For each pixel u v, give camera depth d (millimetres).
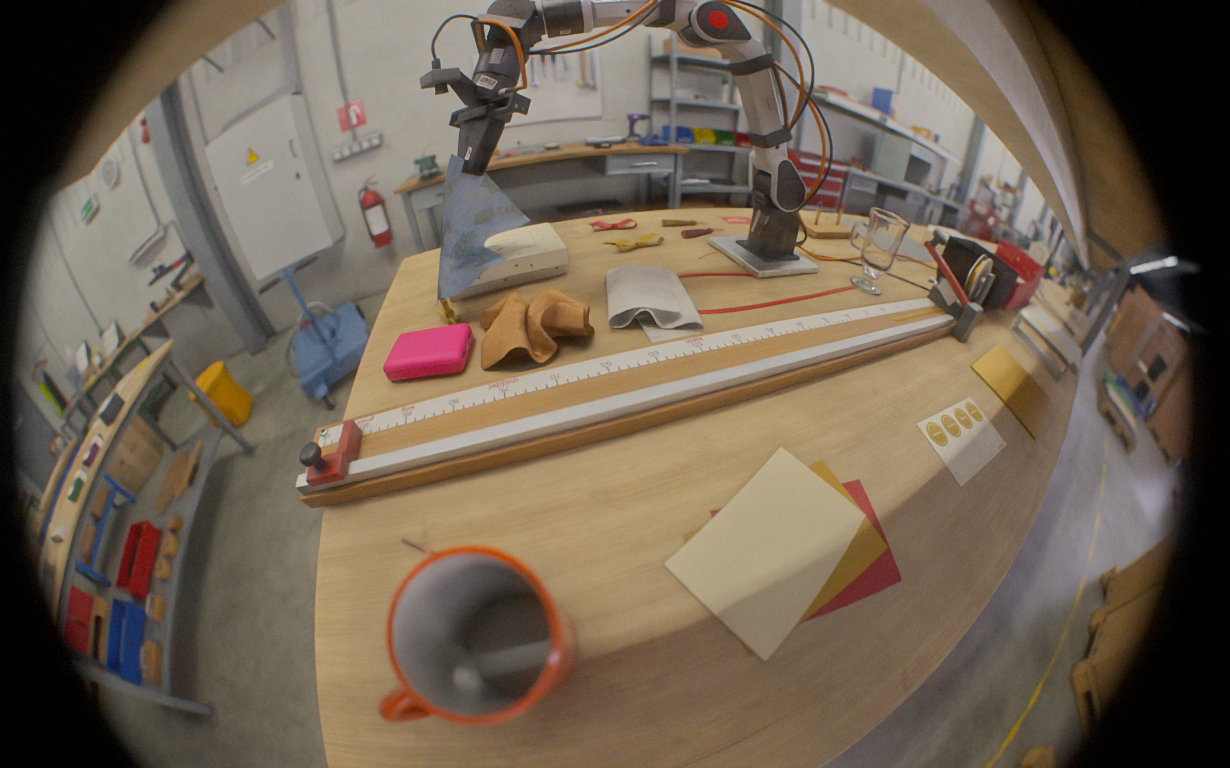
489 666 169
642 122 2149
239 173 1140
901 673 135
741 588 203
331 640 170
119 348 1088
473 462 266
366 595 199
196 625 643
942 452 256
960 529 197
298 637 780
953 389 318
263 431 1488
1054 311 591
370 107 1464
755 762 120
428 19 1142
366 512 248
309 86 1128
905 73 1764
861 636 164
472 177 355
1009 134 86
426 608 140
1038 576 625
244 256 1707
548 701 159
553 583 215
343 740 118
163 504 801
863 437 281
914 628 155
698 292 461
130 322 1217
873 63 1739
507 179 2232
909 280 539
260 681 604
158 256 1151
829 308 439
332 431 286
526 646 180
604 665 176
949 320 382
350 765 105
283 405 1635
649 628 191
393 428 287
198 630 631
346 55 1097
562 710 156
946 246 489
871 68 1790
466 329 380
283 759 414
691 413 307
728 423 303
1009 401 289
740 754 126
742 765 121
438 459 258
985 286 380
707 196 2764
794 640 173
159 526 719
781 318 383
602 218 701
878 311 403
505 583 177
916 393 316
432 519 247
